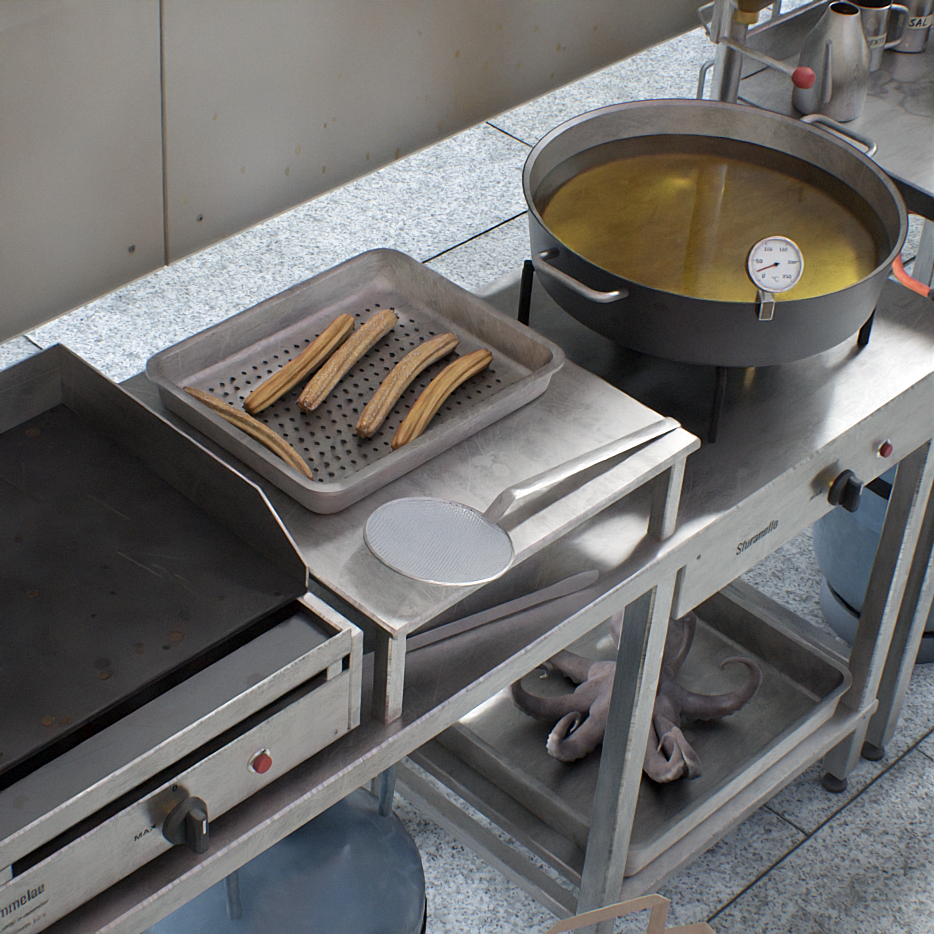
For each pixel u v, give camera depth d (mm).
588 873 2341
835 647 2790
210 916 2031
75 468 1833
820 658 2642
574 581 1936
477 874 2625
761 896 2622
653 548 2000
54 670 1639
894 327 2315
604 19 2260
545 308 2301
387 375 1982
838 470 2217
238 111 1919
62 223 1826
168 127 1863
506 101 2206
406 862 2119
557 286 2127
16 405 1861
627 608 2090
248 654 1695
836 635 3008
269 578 1738
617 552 1992
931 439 2383
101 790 1549
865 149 2381
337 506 1816
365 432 1899
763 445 2134
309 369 1960
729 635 2745
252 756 1675
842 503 2217
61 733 1589
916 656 2960
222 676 1674
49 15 1697
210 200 1951
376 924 2055
